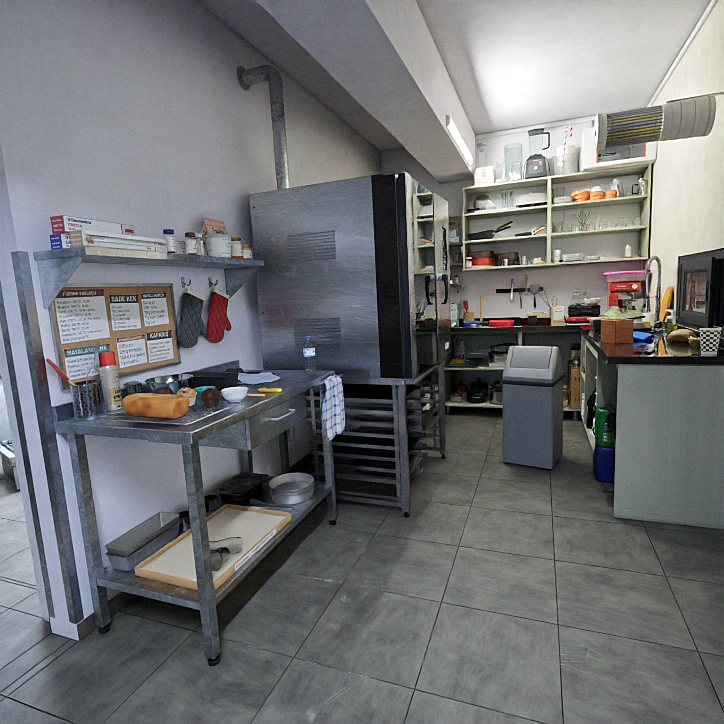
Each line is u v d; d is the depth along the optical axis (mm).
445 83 3336
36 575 1939
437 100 3079
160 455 2219
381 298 2509
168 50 2255
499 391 4609
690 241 3077
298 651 1715
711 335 2306
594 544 2308
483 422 4463
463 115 4121
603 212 4550
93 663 1708
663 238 3750
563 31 2935
